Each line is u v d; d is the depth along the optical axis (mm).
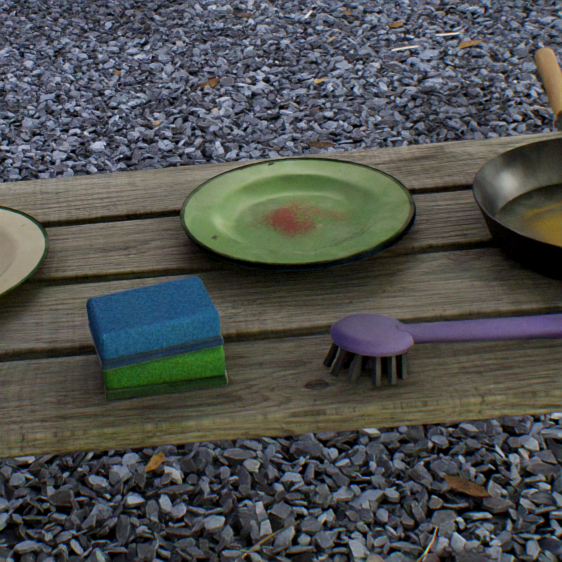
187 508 1231
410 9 2578
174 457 1312
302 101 2177
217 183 1162
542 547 1145
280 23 2579
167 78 2343
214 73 2355
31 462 1327
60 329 1001
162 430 873
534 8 2510
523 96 2104
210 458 1298
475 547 1140
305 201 1141
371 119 2070
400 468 1260
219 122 2132
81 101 2284
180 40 2558
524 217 1088
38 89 2372
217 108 2185
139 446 879
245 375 917
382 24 2516
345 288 1016
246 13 2682
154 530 1208
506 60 2325
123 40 2583
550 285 989
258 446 1311
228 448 1315
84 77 2419
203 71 2370
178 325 887
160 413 884
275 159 1195
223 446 1315
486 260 1035
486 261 1033
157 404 894
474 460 1257
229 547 1174
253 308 1002
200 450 1320
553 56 1260
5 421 894
